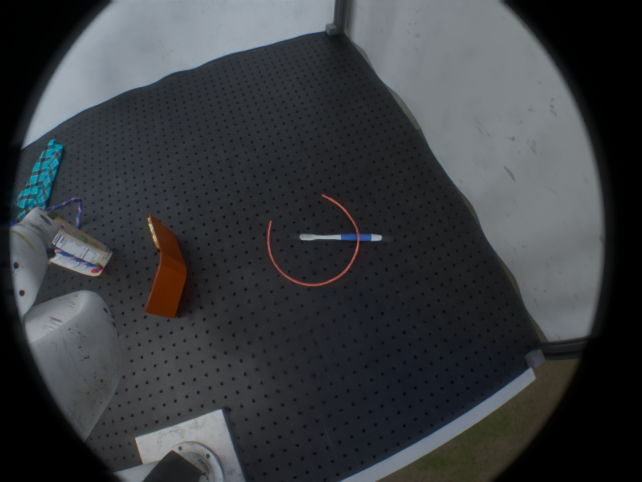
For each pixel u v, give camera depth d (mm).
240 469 423
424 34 562
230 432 451
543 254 466
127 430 453
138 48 672
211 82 774
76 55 591
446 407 472
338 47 831
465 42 467
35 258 199
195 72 793
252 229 603
